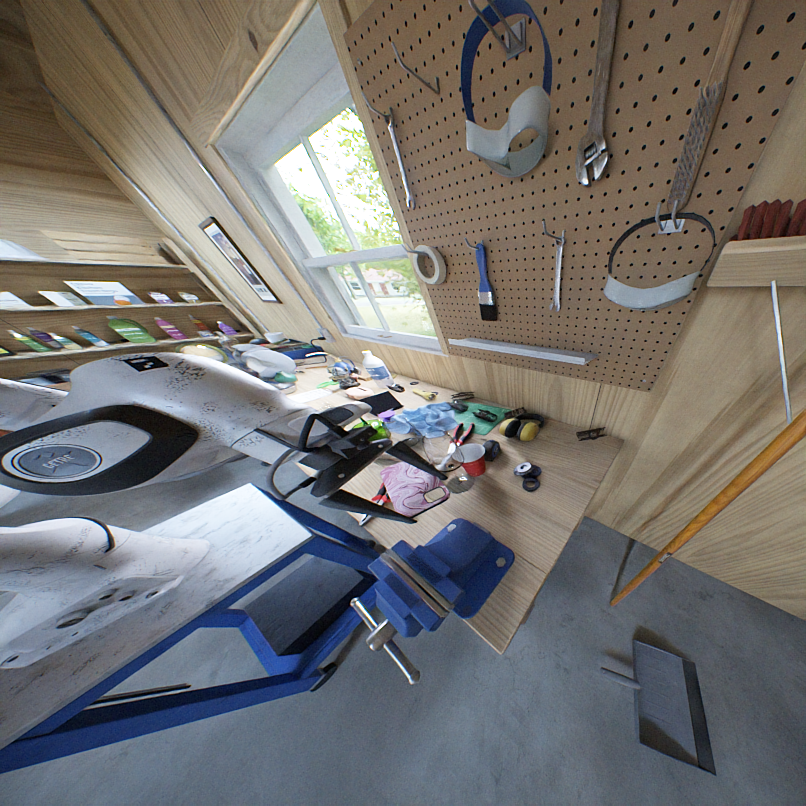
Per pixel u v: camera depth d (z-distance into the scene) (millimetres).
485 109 389
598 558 1100
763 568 820
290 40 491
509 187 444
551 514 499
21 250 1471
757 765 621
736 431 549
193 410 209
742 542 788
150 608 409
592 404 727
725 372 480
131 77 838
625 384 595
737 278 324
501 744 650
